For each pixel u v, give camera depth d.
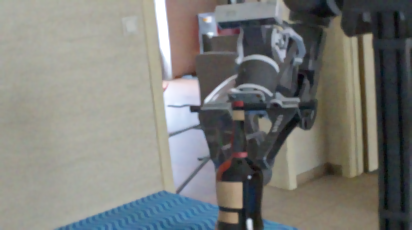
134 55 2.616
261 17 0.733
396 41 0.848
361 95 3.863
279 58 0.809
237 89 0.753
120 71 2.574
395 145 0.890
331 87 3.513
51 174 2.391
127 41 2.583
